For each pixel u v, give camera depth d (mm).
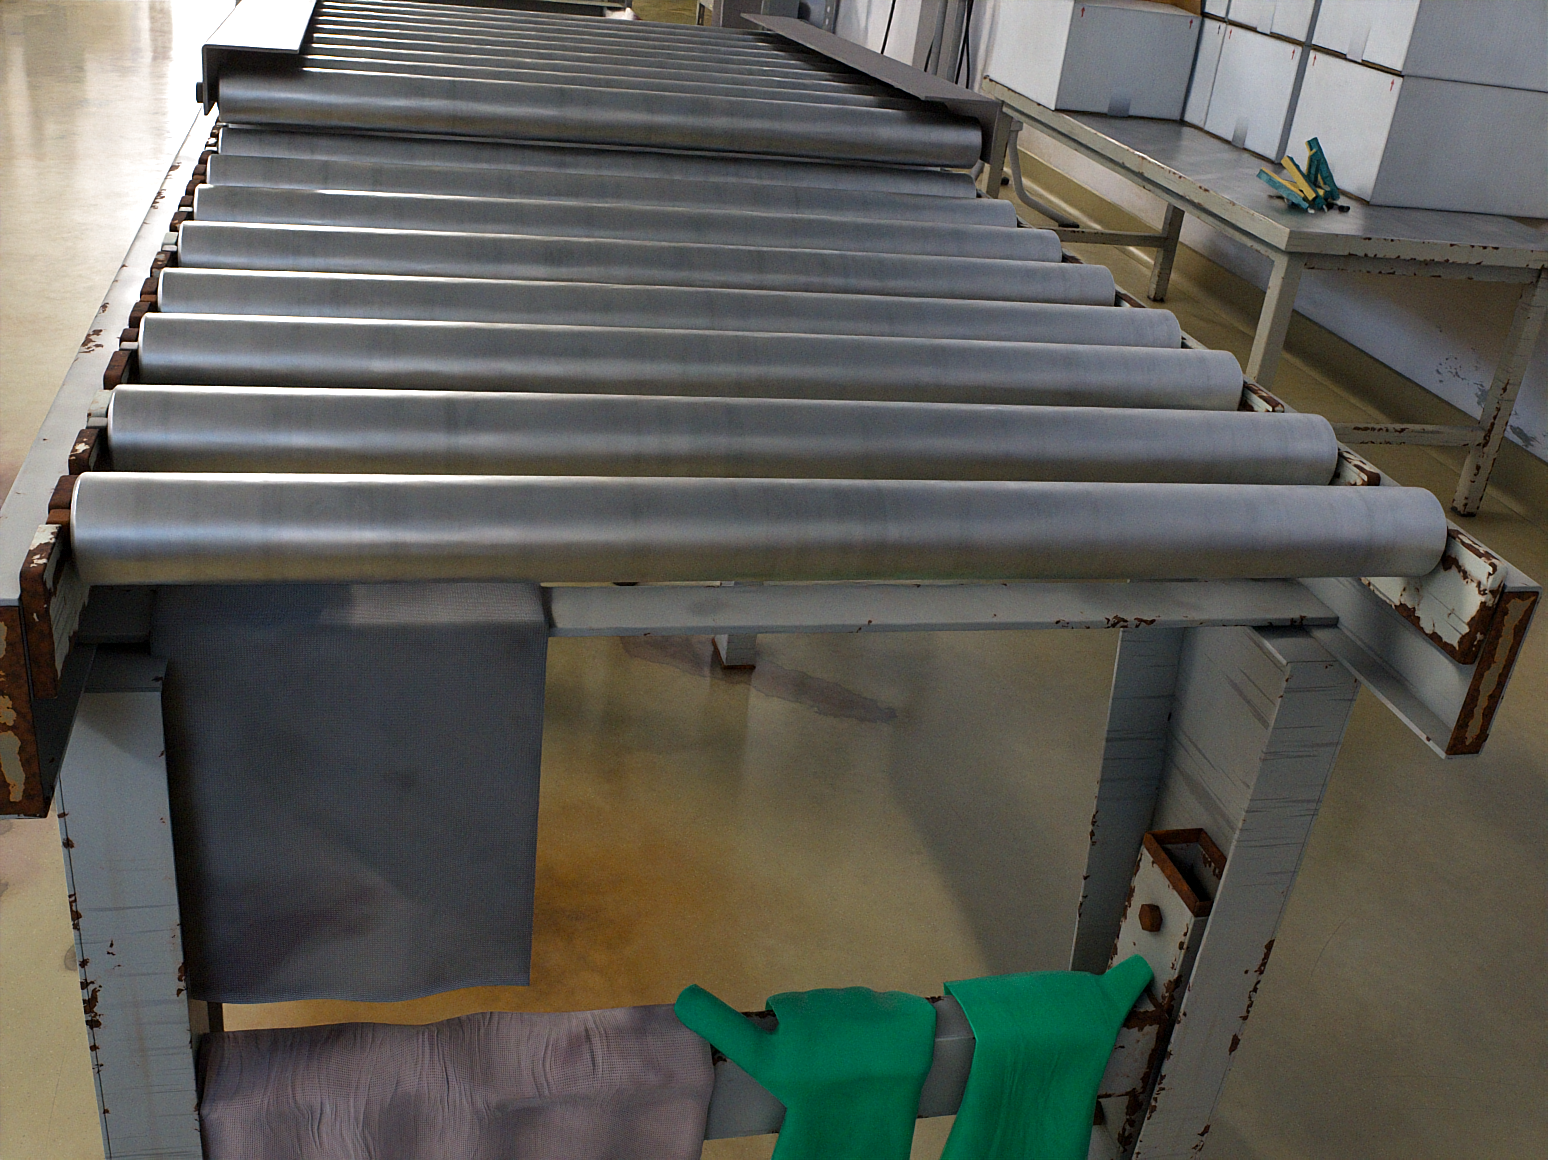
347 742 674
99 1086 694
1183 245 3977
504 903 736
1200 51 3123
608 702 1837
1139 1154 892
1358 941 1581
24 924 1378
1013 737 1870
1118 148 2865
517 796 709
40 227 3319
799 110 1112
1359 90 2622
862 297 829
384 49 1172
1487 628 670
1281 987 1502
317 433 608
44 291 2941
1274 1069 1396
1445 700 698
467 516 547
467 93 1049
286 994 730
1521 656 2233
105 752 615
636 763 1728
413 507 543
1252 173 2741
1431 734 687
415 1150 771
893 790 1738
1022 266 935
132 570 524
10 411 2407
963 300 847
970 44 5382
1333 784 1854
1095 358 788
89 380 659
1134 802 948
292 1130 746
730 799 1686
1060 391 781
